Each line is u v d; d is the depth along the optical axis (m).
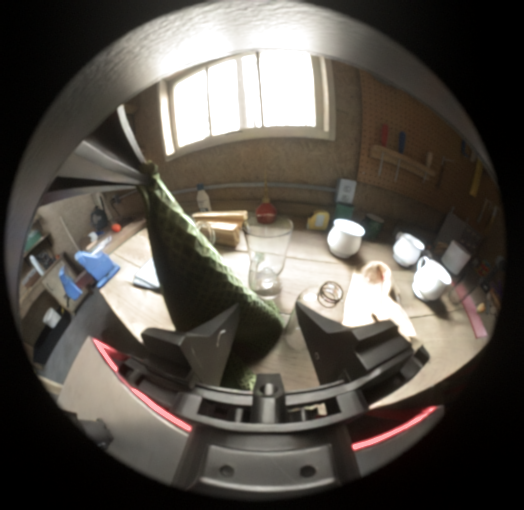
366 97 0.164
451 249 0.166
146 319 0.196
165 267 0.096
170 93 0.319
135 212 0.936
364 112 0.210
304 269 0.302
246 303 0.122
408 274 0.229
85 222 1.091
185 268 0.080
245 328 0.139
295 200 0.551
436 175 0.174
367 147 0.292
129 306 0.214
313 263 0.316
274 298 0.244
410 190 0.293
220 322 0.077
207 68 0.230
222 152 0.491
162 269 0.084
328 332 0.056
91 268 0.220
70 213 0.759
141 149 0.502
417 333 0.106
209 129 0.473
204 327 0.069
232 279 0.108
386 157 0.267
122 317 0.186
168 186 0.673
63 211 0.615
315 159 0.416
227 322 0.084
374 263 0.240
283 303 0.234
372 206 0.437
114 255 0.402
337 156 0.378
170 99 0.347
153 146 0.509
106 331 0.720
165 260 0.098
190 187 0.645
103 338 0.641
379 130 0.227
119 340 0.701
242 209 0.628
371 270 0.241
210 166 0.546
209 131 0.480
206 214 0.475
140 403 0.070
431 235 0.323
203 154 0.512
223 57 0.183
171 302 0.091
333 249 0.341
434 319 0.101
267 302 0.219
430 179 0.205
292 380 0.123
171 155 0.511
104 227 0.842
